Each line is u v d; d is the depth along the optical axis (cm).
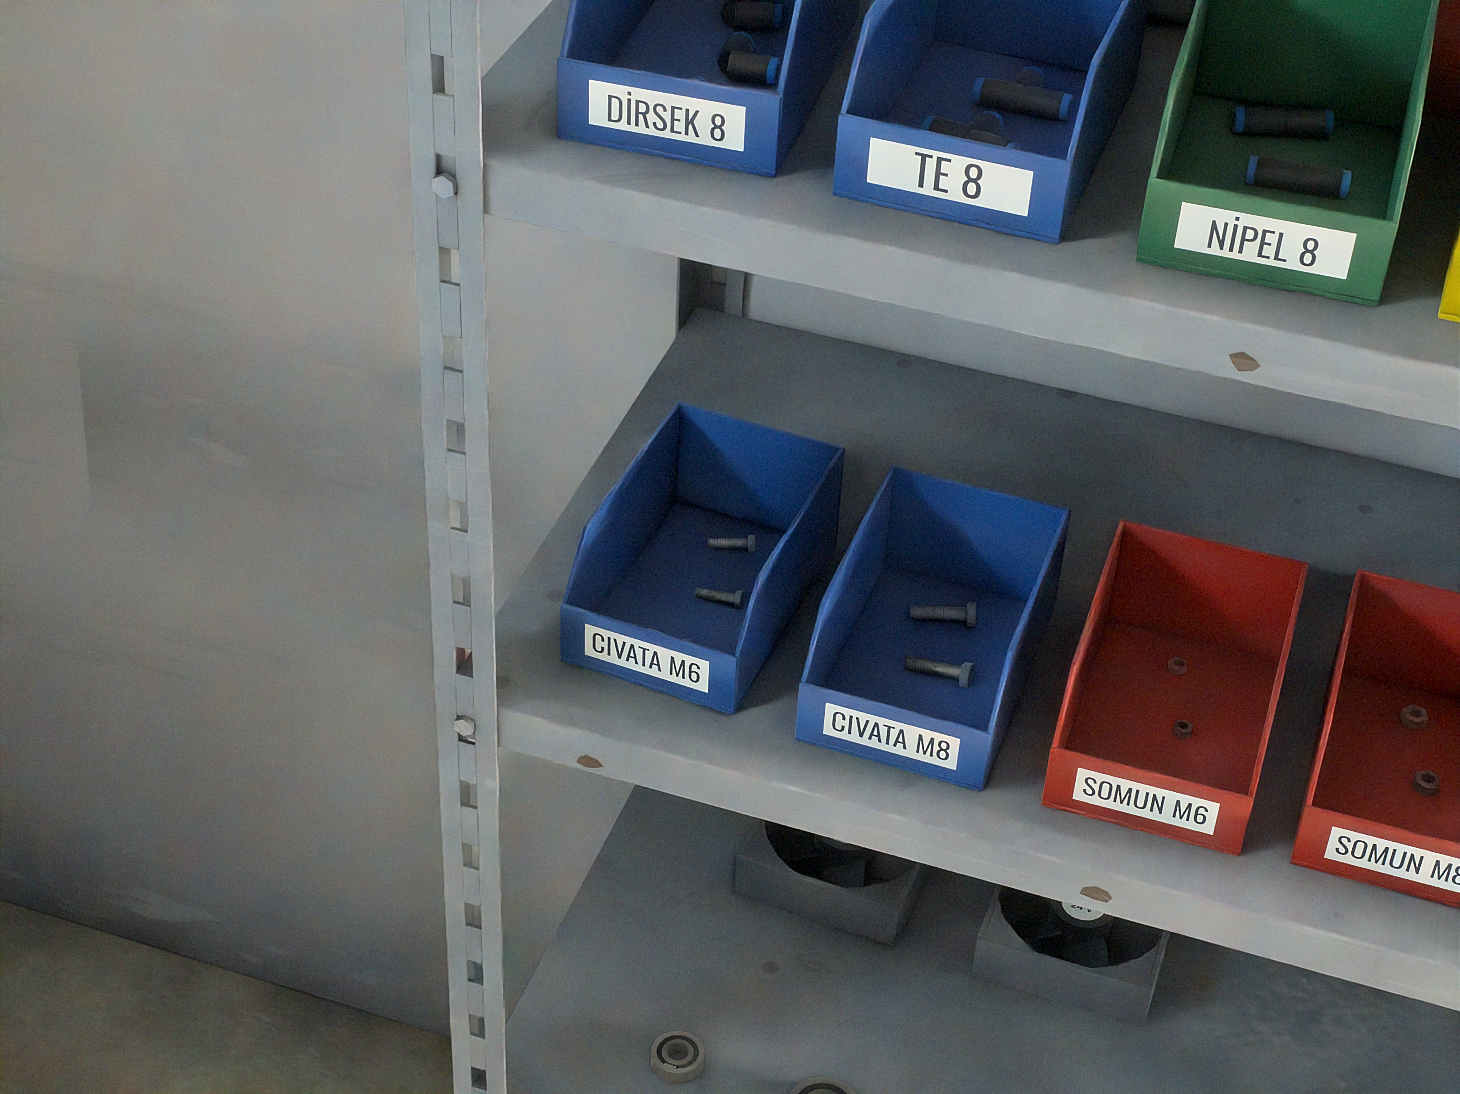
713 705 131.9
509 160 110.2
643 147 110.8
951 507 137.5
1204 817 124.0
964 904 170.2
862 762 129.3
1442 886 122.2
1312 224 102.0
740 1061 158.6
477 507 122.7
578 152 111.0
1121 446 152.4
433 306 115.9
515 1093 155.9
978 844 125.5
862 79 107.7
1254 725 132.3
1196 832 124.8
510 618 137.3
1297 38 113.9
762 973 164.6
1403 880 122.8
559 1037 159.6
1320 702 134.5
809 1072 158.1
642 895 169.7
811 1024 161.3
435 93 108.6
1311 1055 160.9
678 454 143.6
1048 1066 159.3
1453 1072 160.3
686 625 136.9
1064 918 164.7
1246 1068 159.8
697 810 176.4
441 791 136.6
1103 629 137.9
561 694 132.5
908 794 127.5
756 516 144.0
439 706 132.5
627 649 131.9
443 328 116.5
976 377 157.7
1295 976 166.2
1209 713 132.9
